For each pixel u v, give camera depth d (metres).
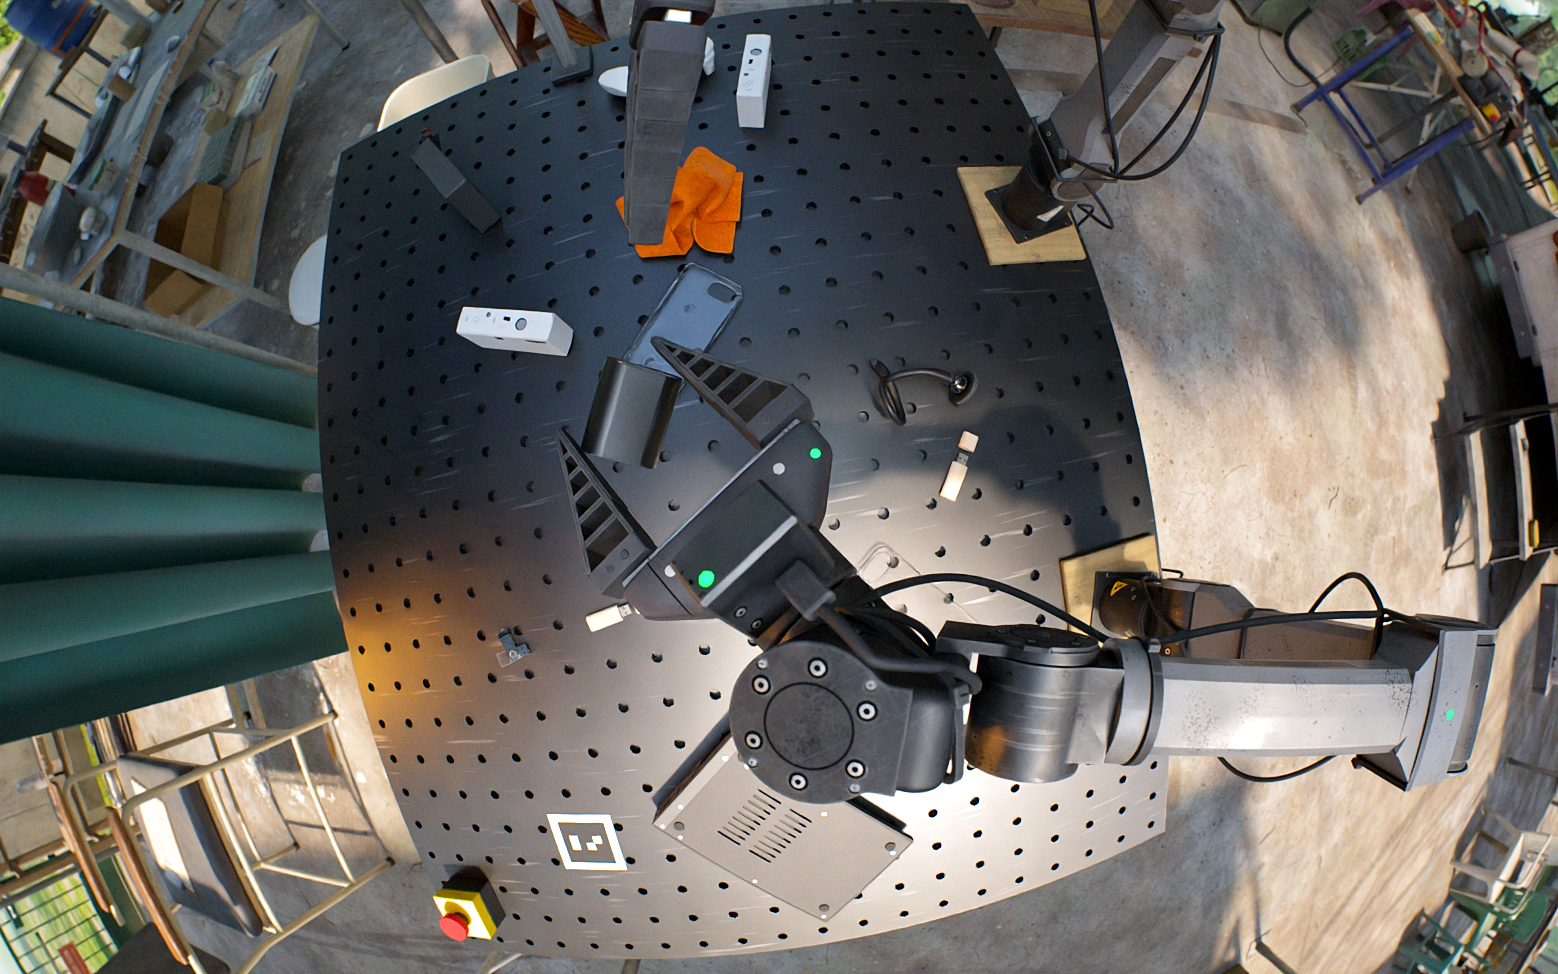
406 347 0.558
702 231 0.561
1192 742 0.169
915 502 0.555
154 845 0.603
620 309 0.560
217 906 0.608
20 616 0.187
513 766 0.541
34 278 0.212
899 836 0.514
